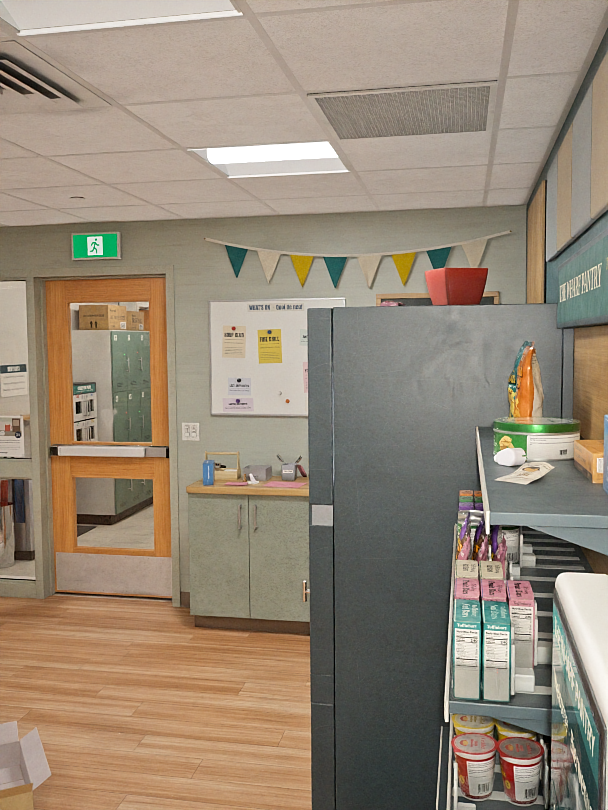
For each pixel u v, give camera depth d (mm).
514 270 4713
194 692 3984
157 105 2647
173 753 3395
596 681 584
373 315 2601
